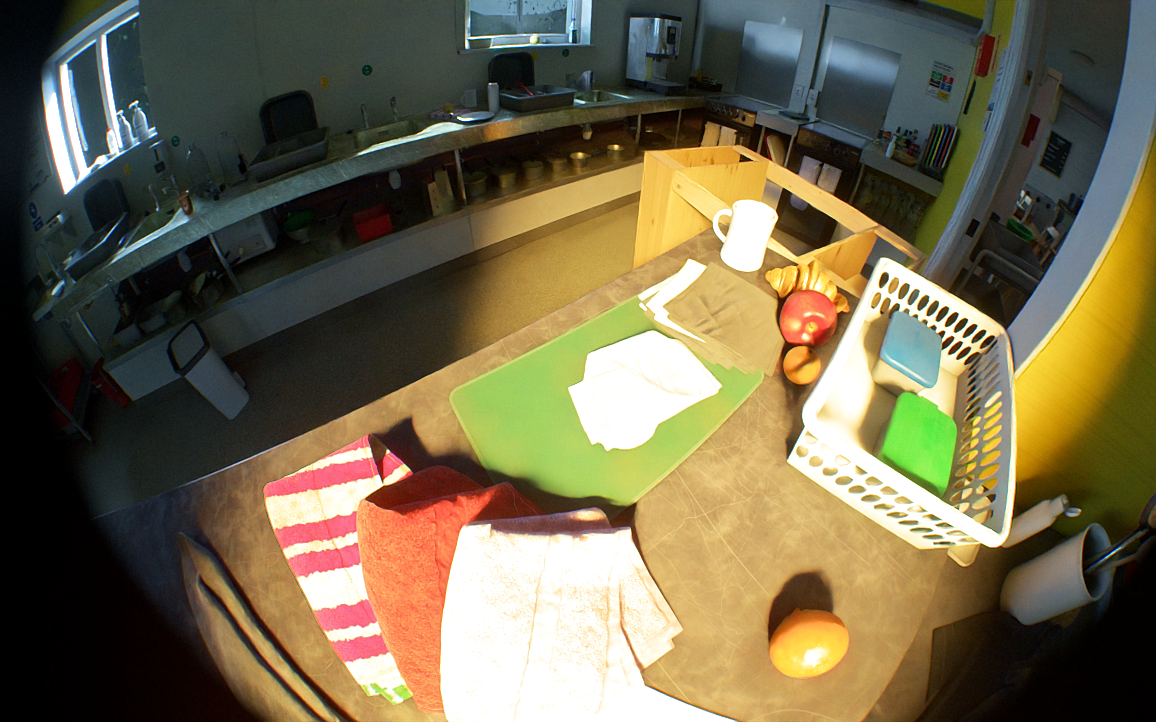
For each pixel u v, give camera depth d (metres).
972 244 0.952
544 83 2.404
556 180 2.249
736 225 0.574
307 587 0.095
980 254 0.995
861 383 0.388
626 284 0.549
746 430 0.343
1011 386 0.234
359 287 1.553
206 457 0.578
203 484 0.126
